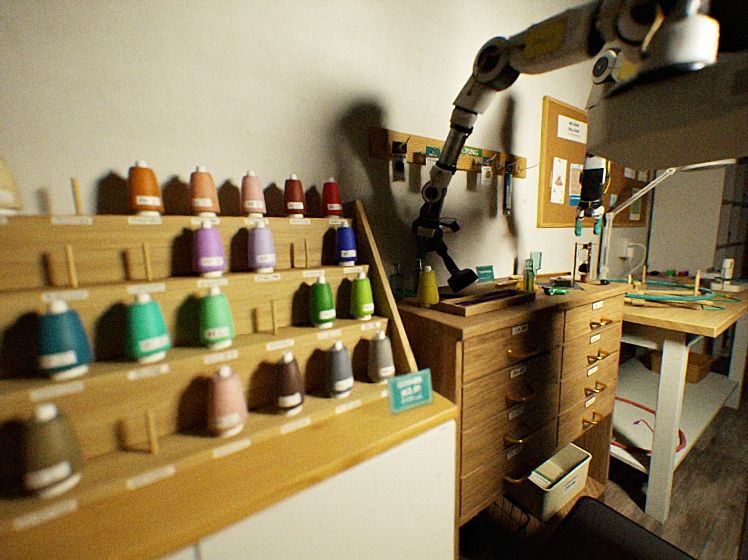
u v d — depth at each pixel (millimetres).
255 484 395
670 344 1035
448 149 762
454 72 1053
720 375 1838
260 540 384
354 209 795
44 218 488
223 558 361
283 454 449
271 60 738
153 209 574
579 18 513
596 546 798
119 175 610
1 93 517
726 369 2289
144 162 576
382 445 475
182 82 649
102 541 325
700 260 1954
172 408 475
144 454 432
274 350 552
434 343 677
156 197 580
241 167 727
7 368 429
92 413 423
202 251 557
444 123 1053
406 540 528
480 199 1193
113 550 315
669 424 1057
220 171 704
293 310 645
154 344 465
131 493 386
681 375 1020
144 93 617
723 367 2323
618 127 498
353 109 866
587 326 927
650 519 1118
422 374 566
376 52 886
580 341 912
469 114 706
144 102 619
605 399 1064
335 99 834
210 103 680
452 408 558
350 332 634
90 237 520
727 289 1429
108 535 331
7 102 522
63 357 411
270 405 552
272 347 549
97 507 367
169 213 660
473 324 621
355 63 855
